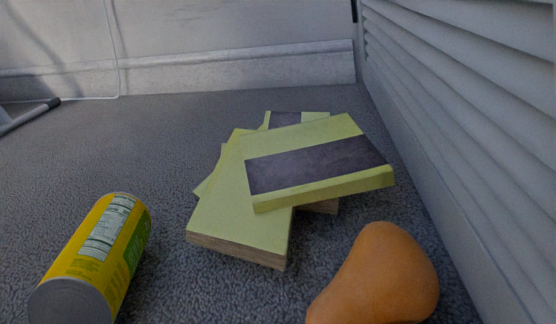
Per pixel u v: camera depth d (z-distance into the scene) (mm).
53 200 466
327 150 365
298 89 766
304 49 770
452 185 255
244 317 265
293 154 366
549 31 133
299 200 318
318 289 279
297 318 258
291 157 362
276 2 782
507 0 170
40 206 456
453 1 226
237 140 427
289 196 313
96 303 247
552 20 134
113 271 267
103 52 935
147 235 333
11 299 313
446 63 247
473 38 206
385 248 242
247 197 336
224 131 604
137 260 305
